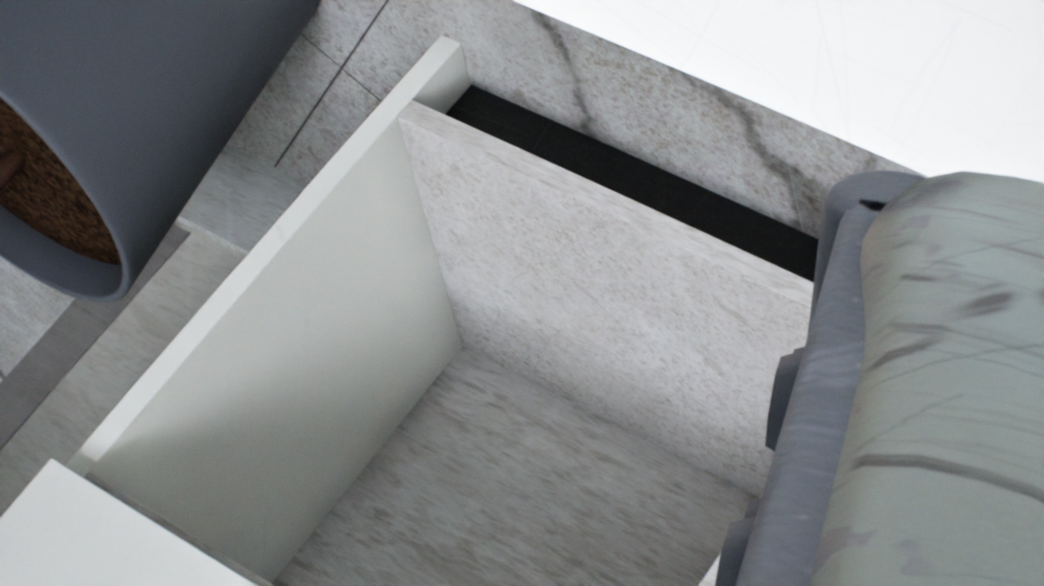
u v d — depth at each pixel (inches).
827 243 2.50
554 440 63.51
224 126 57.70
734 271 52.23
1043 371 2.07
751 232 55.04
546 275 58.63
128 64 53.73
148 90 54.19
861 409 2.04
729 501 61.45
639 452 62.85
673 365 58.17
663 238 53.12
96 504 49.85
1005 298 2.16
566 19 15.62
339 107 65.55
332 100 65.46
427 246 61.34
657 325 56.91
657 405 60.74
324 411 60.29
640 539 61.13
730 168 54.63
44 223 60.75
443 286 63.24
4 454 67.14
